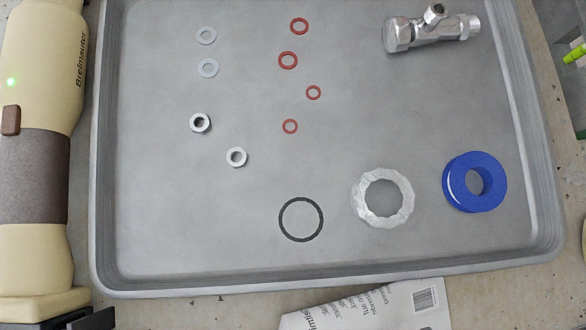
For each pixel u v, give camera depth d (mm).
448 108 303
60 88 254
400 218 271
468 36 306
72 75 267
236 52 313
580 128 296
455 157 295
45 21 251
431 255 280
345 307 247
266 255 281
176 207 288
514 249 278
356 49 313
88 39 299
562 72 308
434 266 259
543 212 277
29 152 238
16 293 215
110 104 292
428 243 283
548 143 271
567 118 307
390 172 277
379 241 283
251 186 291
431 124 301
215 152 296
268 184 291
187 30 317
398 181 276
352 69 310
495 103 305
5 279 213
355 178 292
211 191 290
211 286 252
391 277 253
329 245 283
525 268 283
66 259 248
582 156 300
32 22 247
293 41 315
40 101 244
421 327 267
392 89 306
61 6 261
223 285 253
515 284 280
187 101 304
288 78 308
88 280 281
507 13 301
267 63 311
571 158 300
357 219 286
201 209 288
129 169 294
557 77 314
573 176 295
